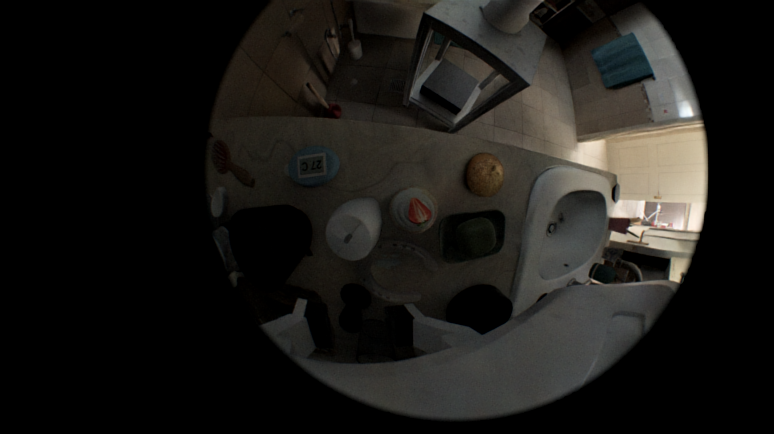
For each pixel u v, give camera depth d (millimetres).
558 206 543
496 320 247
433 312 262
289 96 485
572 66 1737
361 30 925
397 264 248
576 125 1778
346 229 93
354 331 133
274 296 99
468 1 410
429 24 396
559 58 1818
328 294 195
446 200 282
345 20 653
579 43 1526
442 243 266
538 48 508
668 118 604
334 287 202
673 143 925
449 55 1222
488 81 1027
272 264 76
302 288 170
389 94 1058
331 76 884
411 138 265
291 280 167
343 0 529
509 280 325
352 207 104
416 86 975
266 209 107
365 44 980
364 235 97
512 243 327
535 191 333
